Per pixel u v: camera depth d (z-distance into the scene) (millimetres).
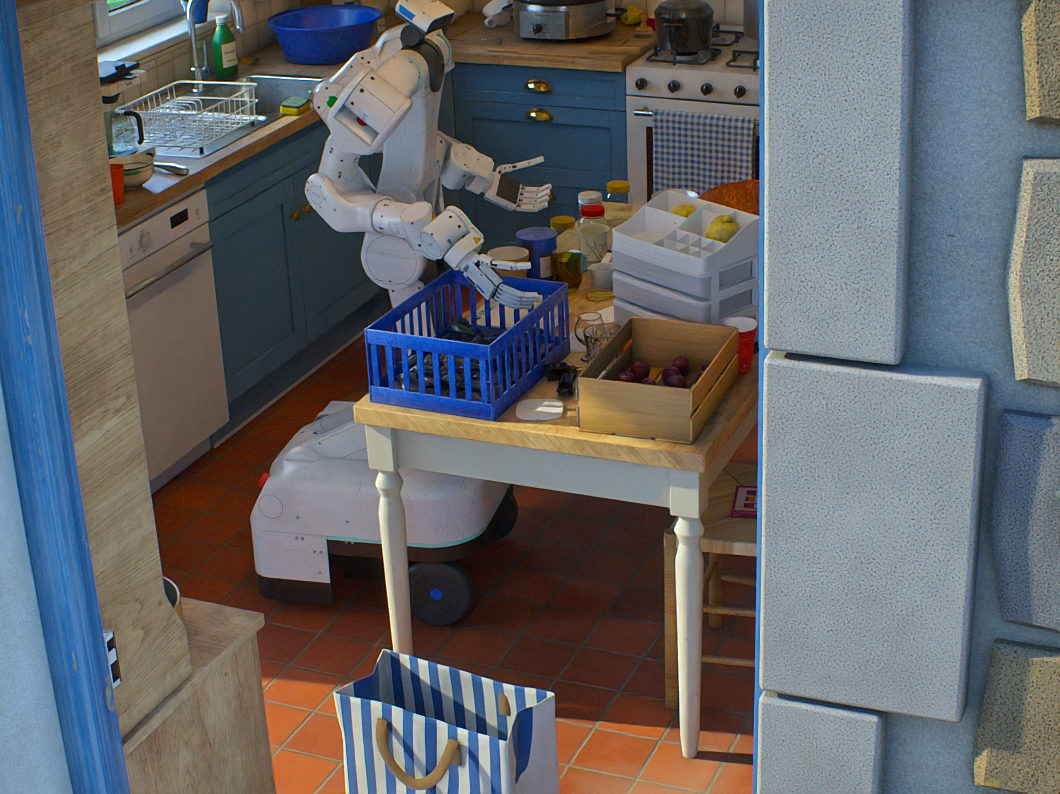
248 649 2986
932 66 1513
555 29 6414
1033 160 1499
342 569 4813
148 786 2747
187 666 2818
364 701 3742
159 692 2752
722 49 6427
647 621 4653
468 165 4633
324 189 4278
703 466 3767
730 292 4184
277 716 4313
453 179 4664
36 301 2290
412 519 4540
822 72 1523
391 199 4267
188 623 2976
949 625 1671
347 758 3827
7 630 2410
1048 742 1689
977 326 1584
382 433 4067
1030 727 1690
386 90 4138
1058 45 1447
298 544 4644
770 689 1773
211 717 2900
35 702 2484
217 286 5476
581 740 4182
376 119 4141
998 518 1625
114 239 2513
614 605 4733
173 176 5193
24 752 2471
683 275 4144
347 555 4785
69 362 2451
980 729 1719
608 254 4755
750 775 4028
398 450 4095
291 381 6090
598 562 4944
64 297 2423
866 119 1524
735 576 4543
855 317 1595
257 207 5632
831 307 1600
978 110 1512
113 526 2592
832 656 1732
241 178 5540
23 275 2259
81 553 2464
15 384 2329
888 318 1583
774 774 1809
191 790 2865
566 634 4611
